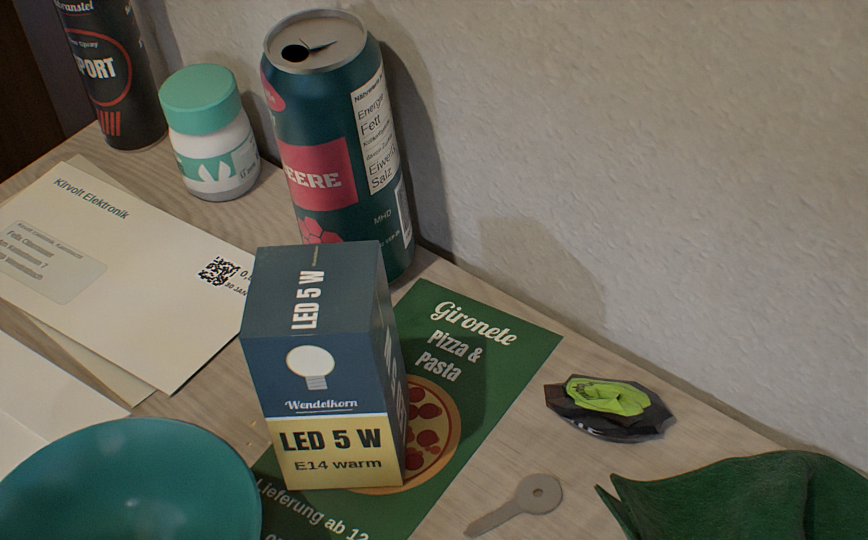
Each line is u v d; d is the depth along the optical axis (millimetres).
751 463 688
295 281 654
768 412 710
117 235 873
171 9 907
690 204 655
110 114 912
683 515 672
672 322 722
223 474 659
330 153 726
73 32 869
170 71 963
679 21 588
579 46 643
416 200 832
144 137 928
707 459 698
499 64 694
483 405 740
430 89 751
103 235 875
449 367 762
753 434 706
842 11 525
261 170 907
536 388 745
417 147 796
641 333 749
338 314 635
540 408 734
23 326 826
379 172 749
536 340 769
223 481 661
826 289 624
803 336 655
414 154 802
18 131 2059
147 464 680
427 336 781
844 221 590
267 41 717
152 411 765
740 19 563
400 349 721
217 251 851
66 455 669
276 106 717
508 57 686
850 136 559
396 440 689
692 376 739
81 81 1043
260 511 622
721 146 616
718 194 637
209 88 847
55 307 831
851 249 597
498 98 712
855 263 601
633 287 728
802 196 599
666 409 711
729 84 590
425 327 786
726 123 605
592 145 681
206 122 841
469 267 836
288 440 683
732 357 704
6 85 2004
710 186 637
